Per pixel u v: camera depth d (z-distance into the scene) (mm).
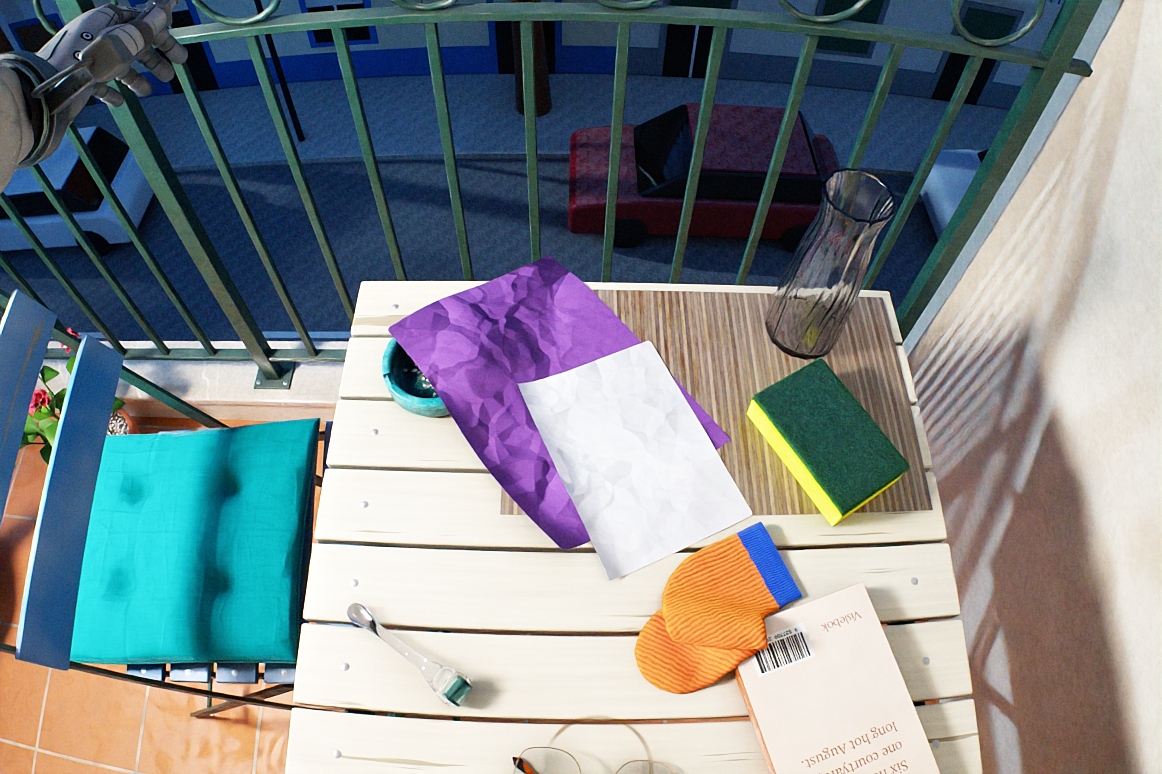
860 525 651
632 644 597
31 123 332
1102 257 772
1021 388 964
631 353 746
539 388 719
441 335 721
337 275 1158
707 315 773
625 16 754
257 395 1416
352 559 633
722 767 542
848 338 760
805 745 533
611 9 755
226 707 1032
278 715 1194
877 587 620
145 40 393
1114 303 752
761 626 566
